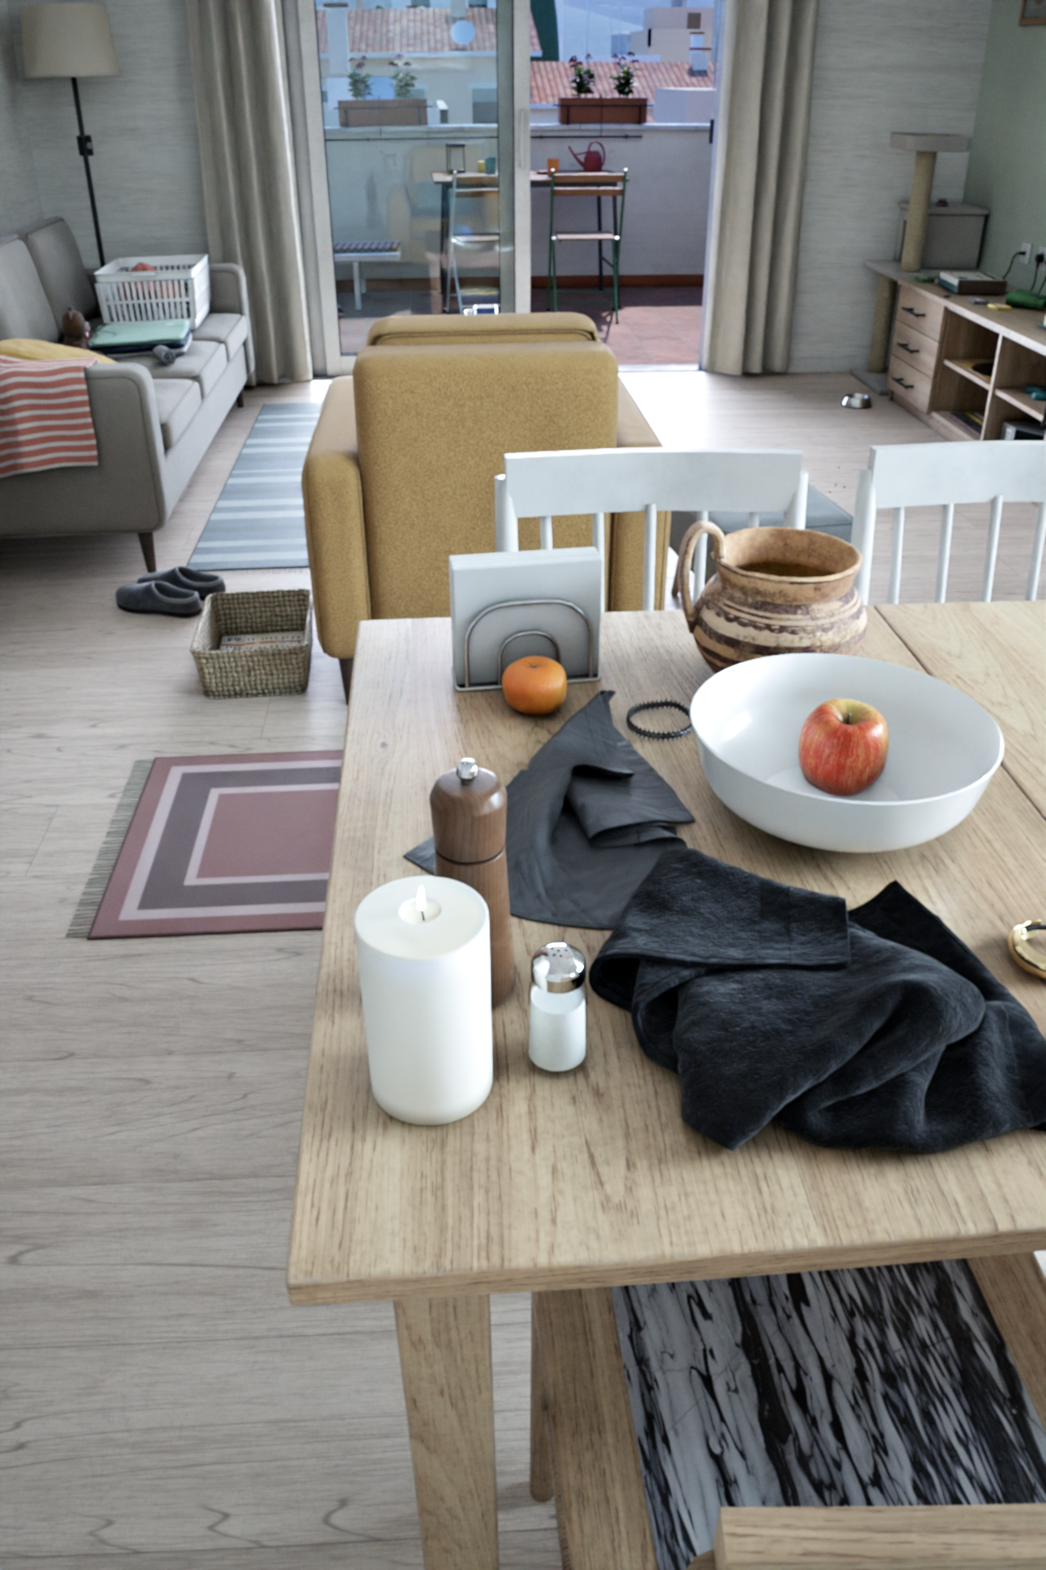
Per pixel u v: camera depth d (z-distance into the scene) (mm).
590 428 2368
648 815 956
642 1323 900
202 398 3889
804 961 759
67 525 3304
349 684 2692
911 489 1483
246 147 4836
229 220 4964
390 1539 1178
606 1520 774
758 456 1436
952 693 990
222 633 3021
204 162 4889
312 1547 1171
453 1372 747
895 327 5008
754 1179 660
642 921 818
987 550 1537
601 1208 644
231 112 4834
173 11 4659
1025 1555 370
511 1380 1330
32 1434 1269
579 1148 681
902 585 3341
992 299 4495
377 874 911
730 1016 720
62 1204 1538
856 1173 663
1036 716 1123
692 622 1132
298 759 2515
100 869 2179
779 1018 713
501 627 1148
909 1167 666
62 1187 1562
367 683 1188
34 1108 1682
